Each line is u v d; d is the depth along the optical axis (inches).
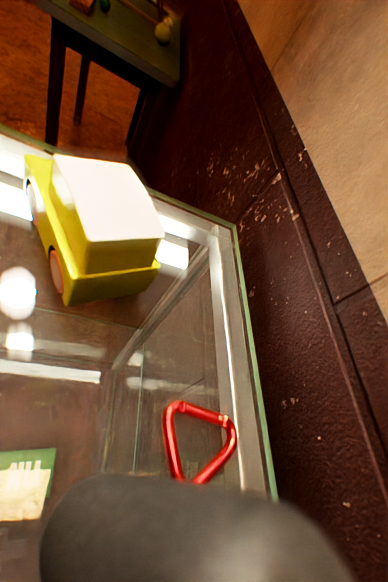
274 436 9.41
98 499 3.44
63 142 65.72
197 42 39.08
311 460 7.96
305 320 9.38
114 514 2.67
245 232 14.41
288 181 12.10
